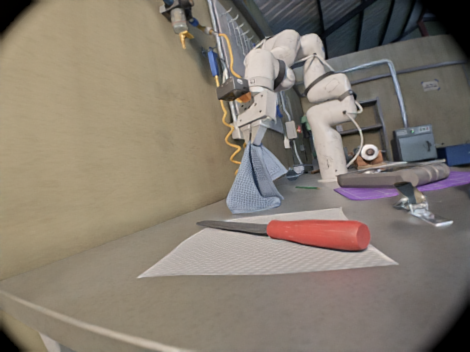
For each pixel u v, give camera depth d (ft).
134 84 1.844
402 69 11.423
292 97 10.843
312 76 2.822
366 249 0.650
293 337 0.360
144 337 0.417
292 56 2.350
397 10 16.768
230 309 0.479
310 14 12.275
